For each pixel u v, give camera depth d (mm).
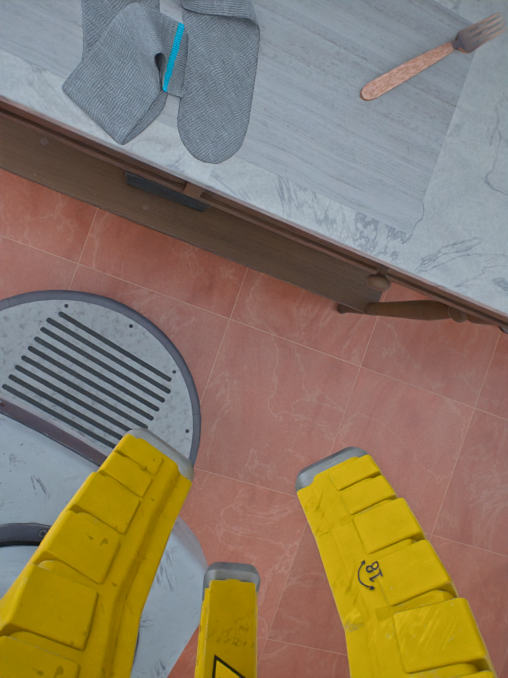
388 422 1553
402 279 810
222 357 1415
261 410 1453
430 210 647
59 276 1299
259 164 589
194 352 1395
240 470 1450
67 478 334
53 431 365
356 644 103
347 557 119
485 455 1646
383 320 1526
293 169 600
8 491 326
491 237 671
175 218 1182
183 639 361
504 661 1717
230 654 144
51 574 97
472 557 1660
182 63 558
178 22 554
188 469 146
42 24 525
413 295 1545
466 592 1663
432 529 1616
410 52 625
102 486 121
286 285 1446
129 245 1335
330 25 599
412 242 644
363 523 124
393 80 610
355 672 98
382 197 629
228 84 569
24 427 341
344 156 614
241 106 576
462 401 1611
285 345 1457
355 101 612
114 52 537
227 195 592
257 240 1232
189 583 359
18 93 525
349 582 115
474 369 1614
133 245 1337
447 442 1608
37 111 533
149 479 132
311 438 1496
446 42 636
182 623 359
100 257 1320
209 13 556
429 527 1613
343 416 1516
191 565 359
